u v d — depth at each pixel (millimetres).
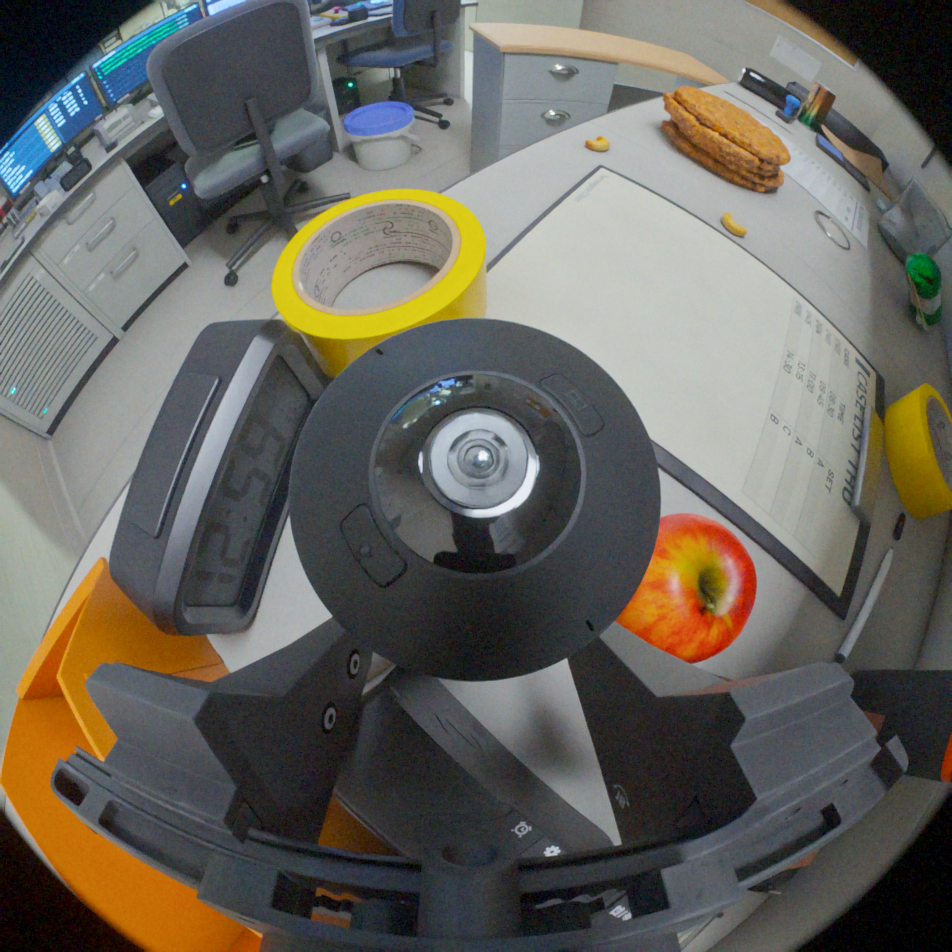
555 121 945
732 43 978
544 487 58
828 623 180
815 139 393
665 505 199
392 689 114
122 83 577
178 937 62
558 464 60
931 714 76
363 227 201
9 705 321
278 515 185
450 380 65
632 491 65
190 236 1382
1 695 314
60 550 881
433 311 166
